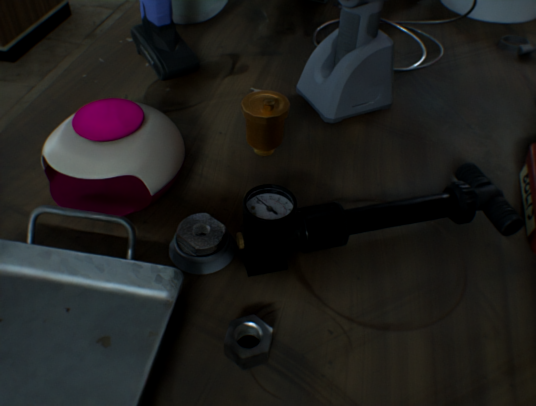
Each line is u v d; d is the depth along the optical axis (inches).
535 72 25.61
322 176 19.57
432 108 23.10
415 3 31.60
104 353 13.91
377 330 14.69
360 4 19.60
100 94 23.54
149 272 14.93
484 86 24.56
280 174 19.62
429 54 26.82
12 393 13.06
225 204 18.38
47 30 99.58
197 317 14.92
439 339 14.51
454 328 14.78
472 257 16.74
